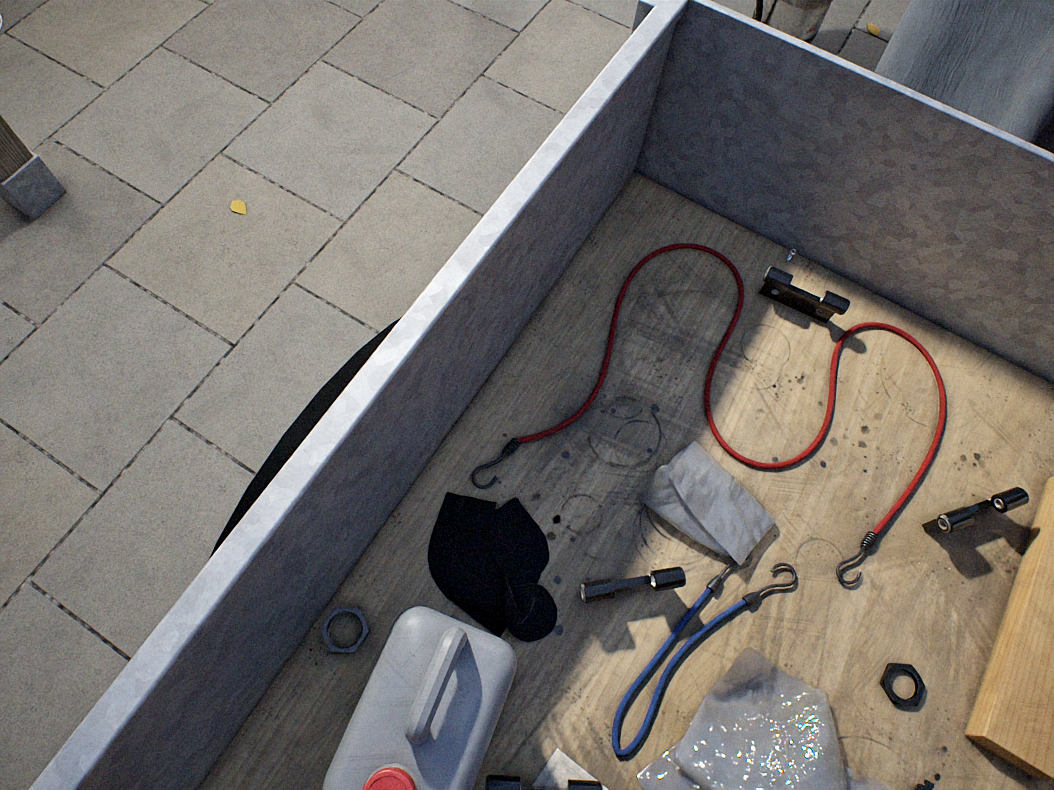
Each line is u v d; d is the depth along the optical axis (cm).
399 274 164.6
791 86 89.1
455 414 94.0
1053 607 85.9
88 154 175.3
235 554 56.4
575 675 83.8
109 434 145.3
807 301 103.7
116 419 146.7
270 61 191.2
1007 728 79.9
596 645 85.3
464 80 191.4
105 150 176.1
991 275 94.9
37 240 164.1
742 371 101.7
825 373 102.2
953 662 86.3
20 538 135.6
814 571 90.2
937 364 103.7
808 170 97.8
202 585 55.3
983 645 87.3
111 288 159.7
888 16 211.0
